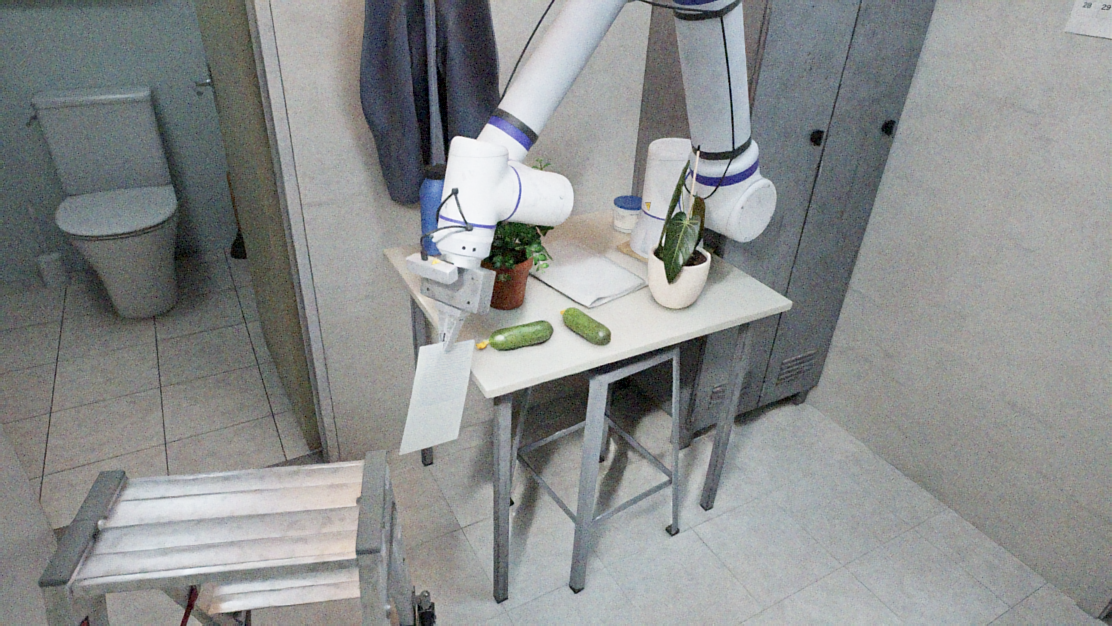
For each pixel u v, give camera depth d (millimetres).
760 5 1549
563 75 1286
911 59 1841
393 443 2177
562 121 1920
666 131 1942
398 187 1682
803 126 1757
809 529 1979
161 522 964
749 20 1586
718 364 2071
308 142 1606
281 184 1649
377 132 1615
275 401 2373
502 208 1154
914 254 2002
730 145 1453
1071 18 1535
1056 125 1609
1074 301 1656
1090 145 1558
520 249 1487
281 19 1458
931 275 1969
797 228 1946
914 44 1818
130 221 2528
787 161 1790
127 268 2624
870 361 2222
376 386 2038
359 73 1589
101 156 2796
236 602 1370
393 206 1790
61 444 2142
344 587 1412
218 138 3143
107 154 2803
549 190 1208
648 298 1623
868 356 2224
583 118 1949
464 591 1748
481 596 1737
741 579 1818
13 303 2849
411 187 1669
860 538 1959
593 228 1970
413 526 1923
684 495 2074
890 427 2208
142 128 2819
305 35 1496
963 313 1909
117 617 1641
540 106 1286
